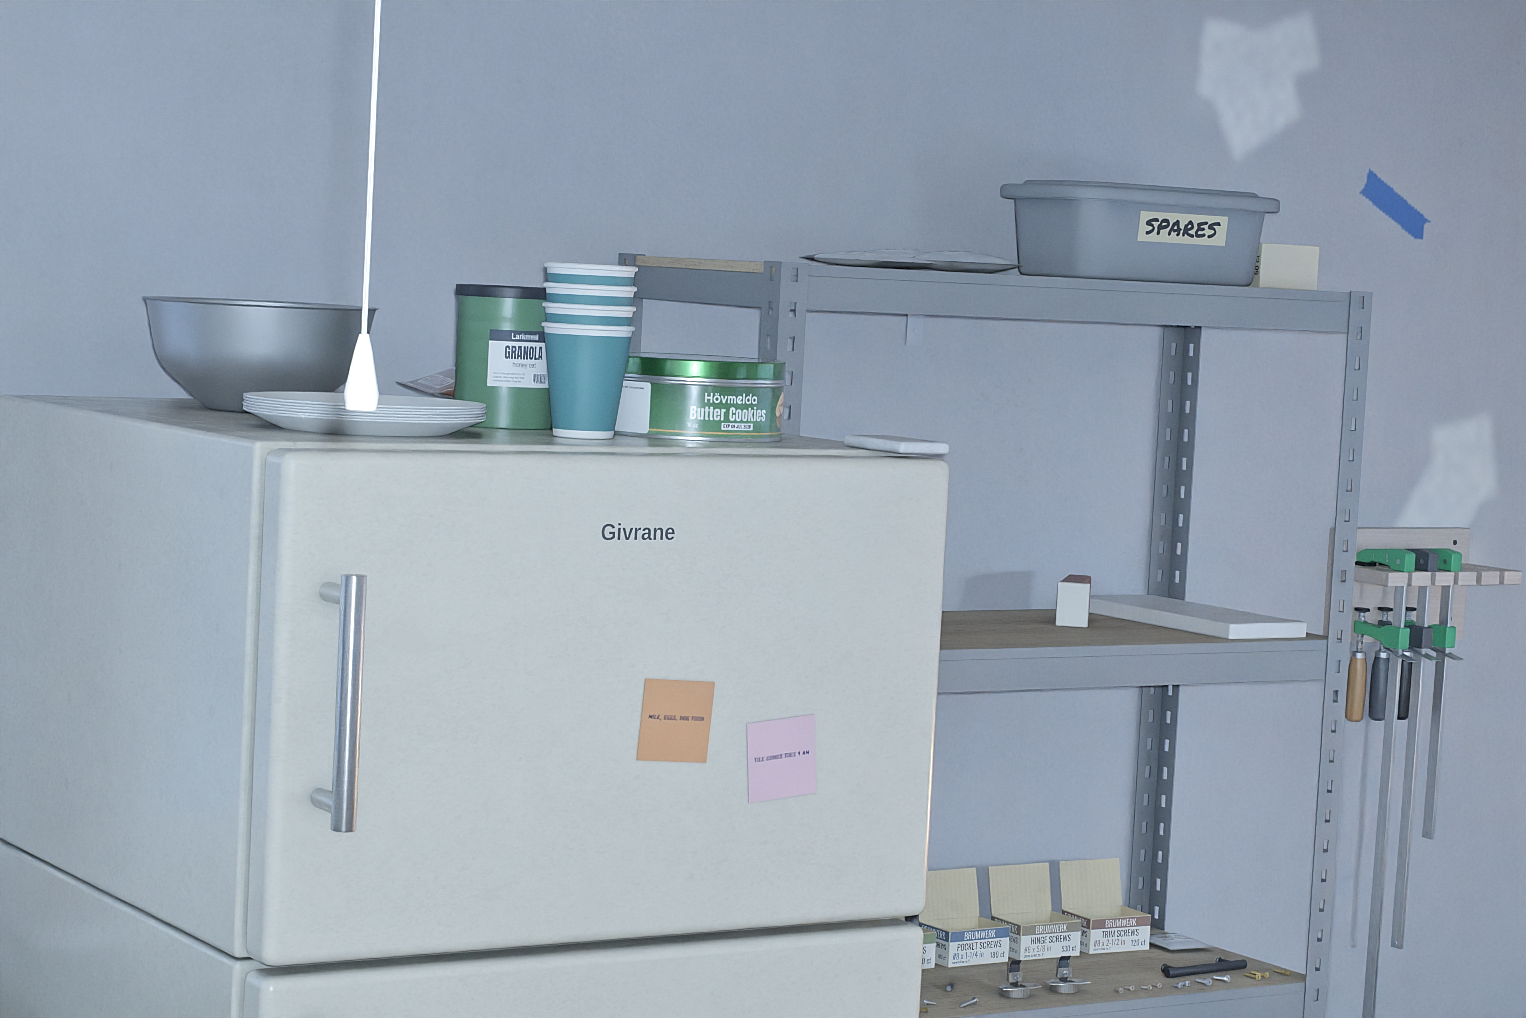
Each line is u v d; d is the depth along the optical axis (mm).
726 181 4000
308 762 2862
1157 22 4337
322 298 3725
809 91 4053
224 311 3248
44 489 3307
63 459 3263
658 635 3043
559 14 3855
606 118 3902
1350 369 4092
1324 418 4561
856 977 3201
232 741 2917
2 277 3520
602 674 3014
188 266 3634
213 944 2953
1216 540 4475
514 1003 2996
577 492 2982
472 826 2955
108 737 3162
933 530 3201
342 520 2858
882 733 3191
